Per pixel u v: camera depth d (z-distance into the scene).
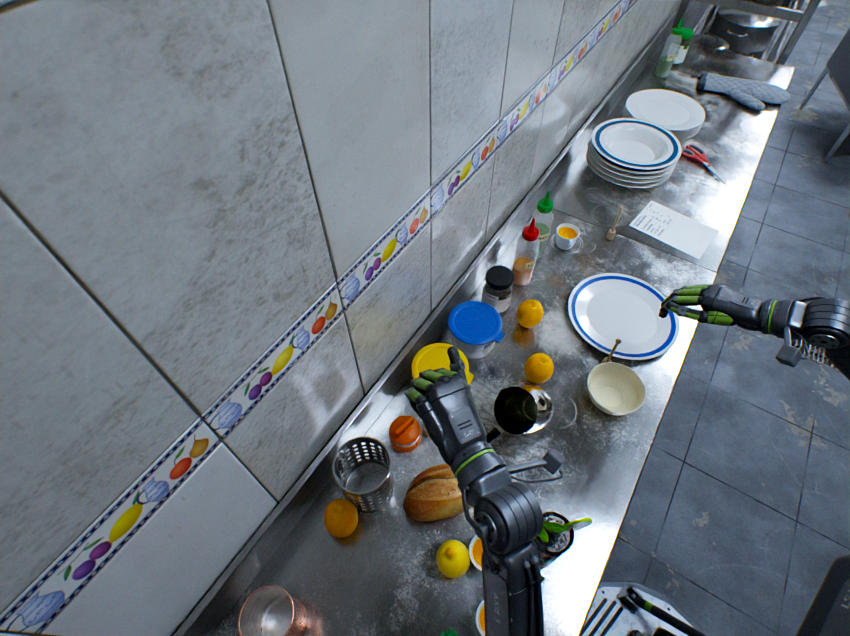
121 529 0.534
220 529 0.718
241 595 0.824
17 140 0.299
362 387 0.952
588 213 1.415
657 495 1.785
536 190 1.327
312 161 0.537
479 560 0.825
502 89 0.900
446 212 0.923
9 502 0.403
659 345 1.116
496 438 0.996
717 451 1.885
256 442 0.698
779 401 2.014
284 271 0.580
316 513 0.908
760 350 2.167
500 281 1.108
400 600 0.821
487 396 1.054
